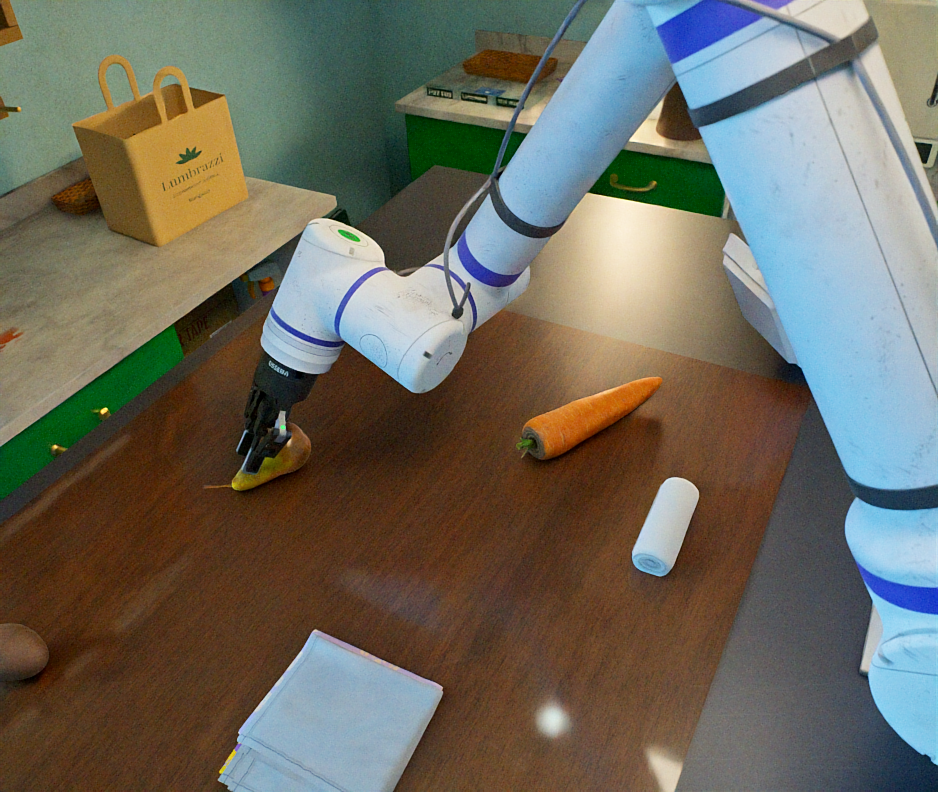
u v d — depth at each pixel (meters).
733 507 1.069
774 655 0.903
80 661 0.935
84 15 1.732
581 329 1.396
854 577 0.978
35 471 1.291
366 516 1.087
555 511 1.078
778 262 0.558
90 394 1.344
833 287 0.540
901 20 1.551
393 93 2.681
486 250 0.947
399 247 1.643
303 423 1.238
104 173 1.558
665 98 1.863
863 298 0.535
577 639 0.928
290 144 2.399
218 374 1.342
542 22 2.306
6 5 1.316
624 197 2.002
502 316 1.434
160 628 0.965
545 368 1.315
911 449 0.567
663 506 1.028
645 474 1.123
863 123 0.504
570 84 0.775
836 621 0.933
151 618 0.976
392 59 2.610
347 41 2.498
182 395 1.303
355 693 0.879
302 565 1.028
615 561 1.010
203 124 1.593
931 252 0.531
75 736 0.865
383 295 0.945
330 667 0.905
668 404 1.233
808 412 1.208
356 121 2.642
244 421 1.247
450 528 1.064
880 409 0.564
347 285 0.955
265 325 1.025
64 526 1.097
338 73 2.501
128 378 1.405
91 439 1.234
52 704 0.895
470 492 1.112
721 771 0.808
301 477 1.149
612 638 0.927
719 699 0.866
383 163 2.838
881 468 0.587
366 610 0.971
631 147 1.896
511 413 1.234
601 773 0.809
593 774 0.809
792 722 0.843
